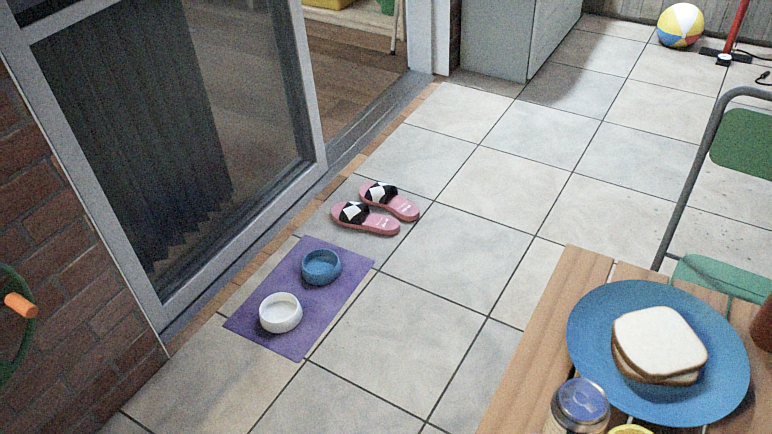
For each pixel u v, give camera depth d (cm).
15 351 128.7
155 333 165.8
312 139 219.0
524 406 79.3
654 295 89.9
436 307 182.7
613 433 72.1
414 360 169.2
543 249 197.8
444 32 270.3
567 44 301.2
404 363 168.7
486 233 205.0
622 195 215.1
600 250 196.0
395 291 188.4
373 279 192.7
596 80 274.1
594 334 86.1
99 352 150.2
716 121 121.9
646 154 231.8
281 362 171.4
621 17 318.0
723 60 275.7
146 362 166.6
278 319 181.9
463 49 281.3
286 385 165.8
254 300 188.9
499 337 173.3
